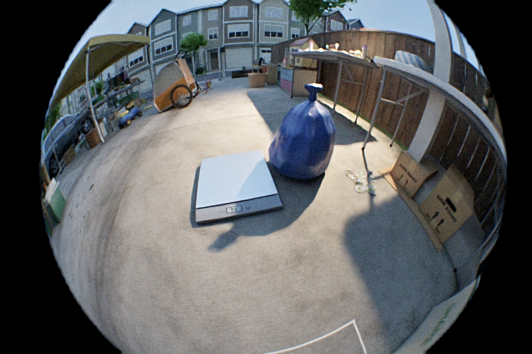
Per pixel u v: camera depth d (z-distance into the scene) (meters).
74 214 0.373
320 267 0.468
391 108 1.205
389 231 0.551
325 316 0.324
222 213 0.609
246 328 0.297
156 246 0.475
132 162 0.919
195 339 0.225
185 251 0.487
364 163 0.949
